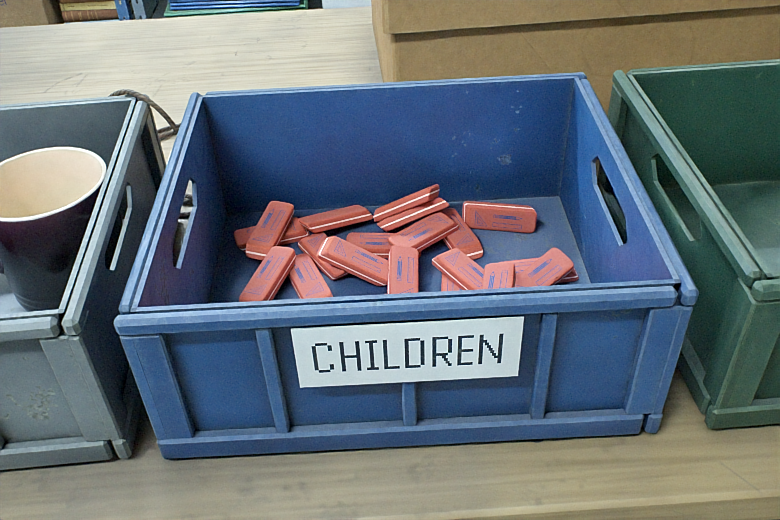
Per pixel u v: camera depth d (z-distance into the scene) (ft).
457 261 1.808
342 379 1.379
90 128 1.923
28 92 2.802
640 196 1.496
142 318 1.283
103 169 1.735
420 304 1.284
